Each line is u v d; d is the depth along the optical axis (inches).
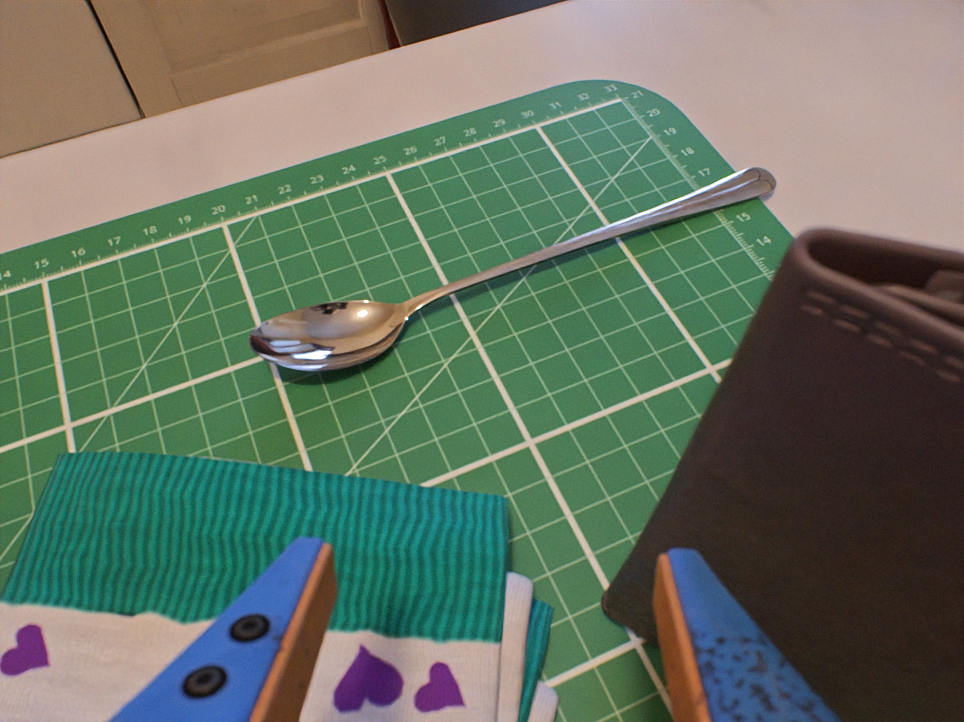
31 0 42.17
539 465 7.19
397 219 8.92
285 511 6.11
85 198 9.37
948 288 2.89
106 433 7.46
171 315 8.23
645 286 8.32
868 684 4.51
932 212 8.99
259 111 10.19
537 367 7.78
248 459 7.28
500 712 5.60
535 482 7.10
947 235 8.79
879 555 3.63
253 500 6.14
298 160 9.67
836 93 10.17
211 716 2.93
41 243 8.82
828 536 3.76
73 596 6.02
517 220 8.88
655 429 7.38
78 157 9.77
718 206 8.84
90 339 8.08
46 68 45.19
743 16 11.12
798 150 9.60
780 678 3.09
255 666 3.17
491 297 8.28
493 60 10.68
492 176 9.28
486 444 7.32
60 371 7.86
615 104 9.95
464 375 7.75
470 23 31.25
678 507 4.42
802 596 4.28
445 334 8.03
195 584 5.98
